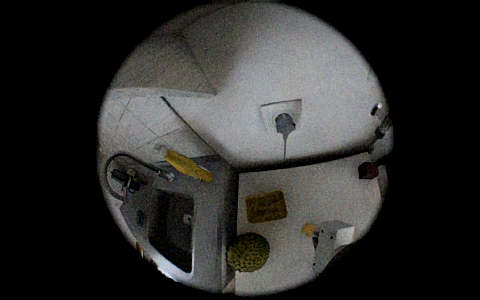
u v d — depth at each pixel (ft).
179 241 1.228
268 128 0.773
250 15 0.197
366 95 0.371
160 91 0.223
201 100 0.602
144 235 0.905
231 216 1.218
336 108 0.563
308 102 0.575
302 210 0.859
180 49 0.252
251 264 0.462
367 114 0.504
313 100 0.554
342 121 0.656
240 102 0.624
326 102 0.543
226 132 0.883
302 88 0.498
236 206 1.430
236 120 0.762
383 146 0.895
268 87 0.524
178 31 0.203
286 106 0.588
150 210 1.228
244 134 0.901
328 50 0.261
